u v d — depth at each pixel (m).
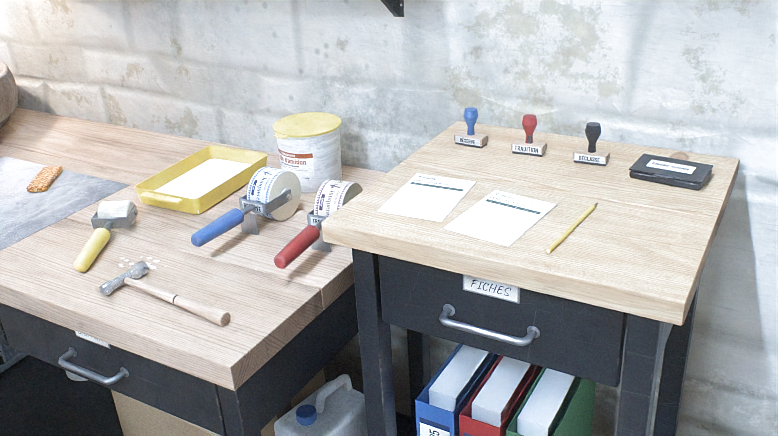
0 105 1.899
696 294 1.315
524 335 1.057
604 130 1.368
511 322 1.059
